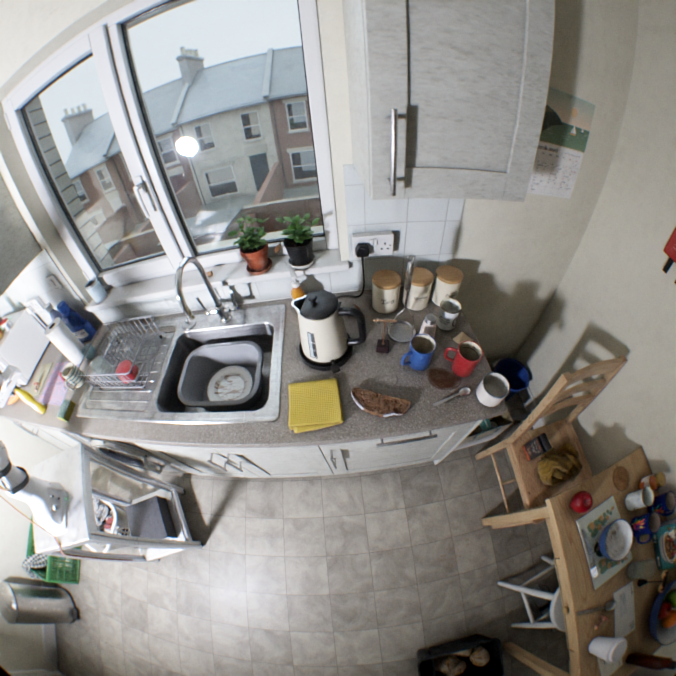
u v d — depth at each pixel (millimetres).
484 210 880
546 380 1364
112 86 448
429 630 753
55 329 788
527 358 1562
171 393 904
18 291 830
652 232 566
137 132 608
